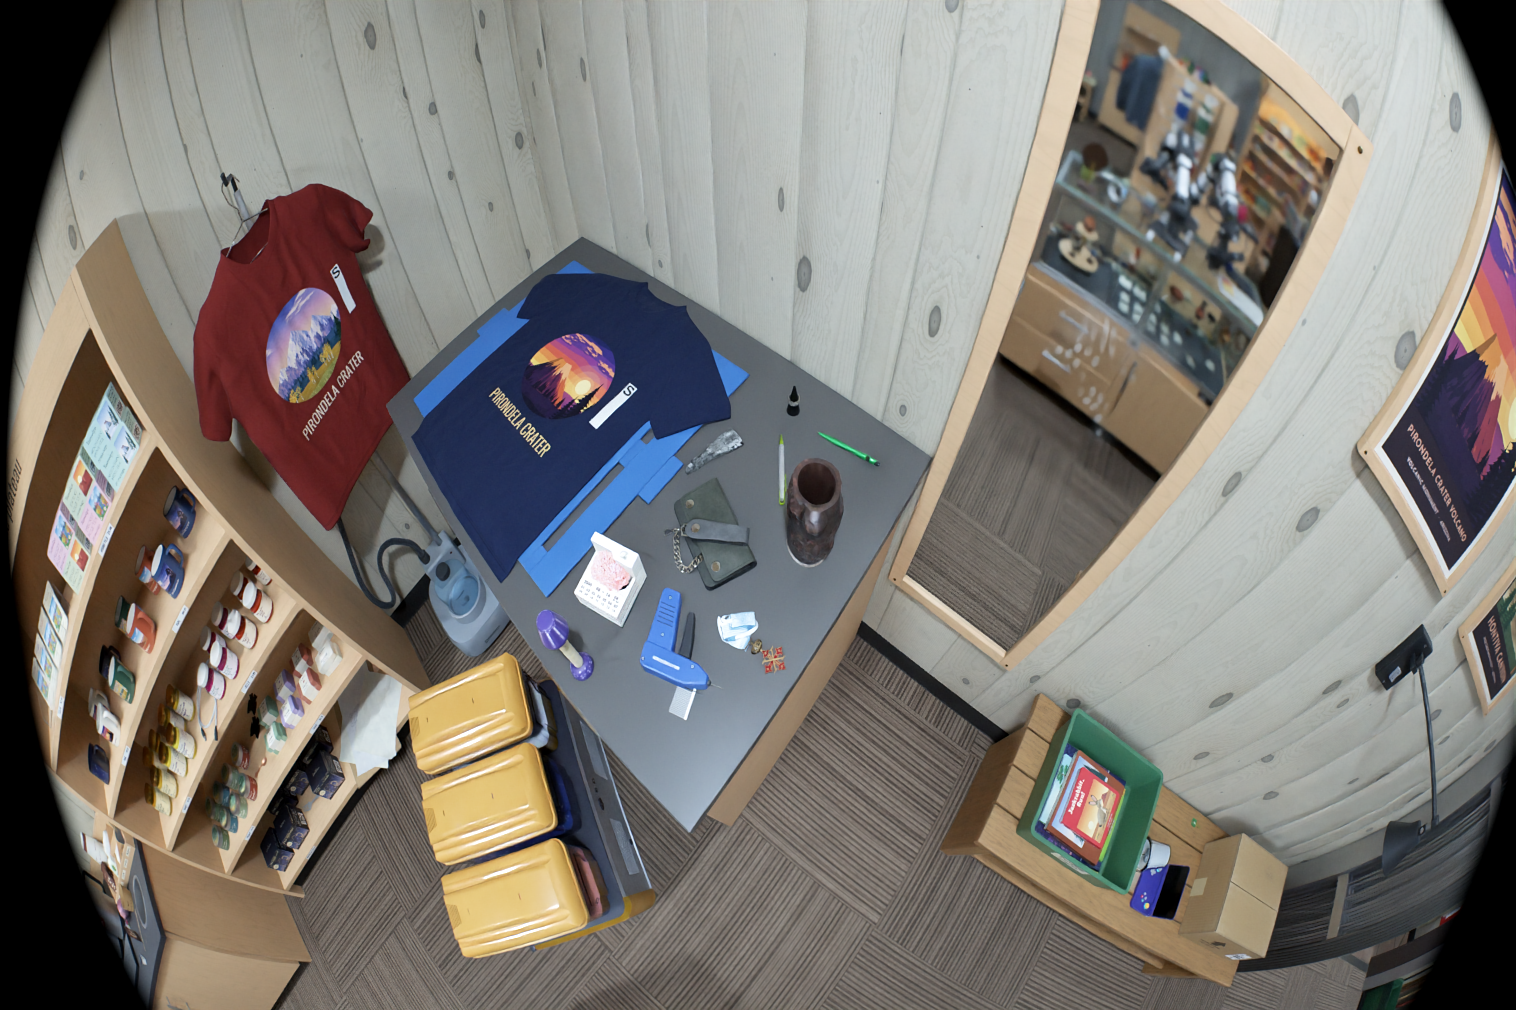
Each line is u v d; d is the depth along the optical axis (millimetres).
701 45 748
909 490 945
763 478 950
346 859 1084
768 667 766
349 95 720
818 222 850
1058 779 1010
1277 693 601
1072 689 1092
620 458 954
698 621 803
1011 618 1093
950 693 1530
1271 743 651
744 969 1142
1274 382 425
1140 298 527
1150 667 858
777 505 921
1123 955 1037
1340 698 457
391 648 1334
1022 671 1200
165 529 542
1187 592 702
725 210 978
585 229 1381
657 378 1058
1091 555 824
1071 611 925
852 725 1560
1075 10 368
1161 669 836
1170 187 417
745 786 1111
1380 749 356
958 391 836
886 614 1514
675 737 704
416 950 987
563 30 909
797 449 988
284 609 815
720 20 692
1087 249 548
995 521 961
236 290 539
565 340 1121
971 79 528
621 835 1214
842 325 963
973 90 536
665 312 1170
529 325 1155
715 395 1035
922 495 1057
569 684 734
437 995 916
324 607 961
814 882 1295
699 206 1018
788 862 1328
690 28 735
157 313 405
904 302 833
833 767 1488
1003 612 1102
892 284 827
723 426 1012
